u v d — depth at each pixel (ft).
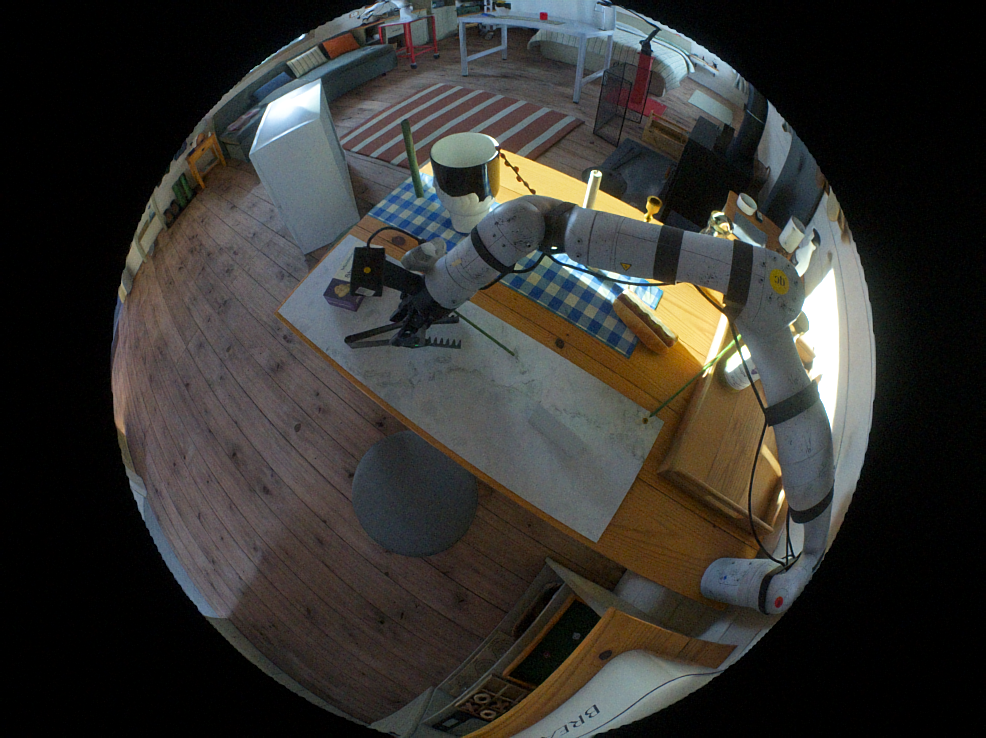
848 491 0.943
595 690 1.003
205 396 4.778
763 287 0.965
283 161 3.916
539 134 6.921
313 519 4.147
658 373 2.235
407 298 2.016
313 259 5.700
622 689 0.851
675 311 2.407
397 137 7.009
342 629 3.555
